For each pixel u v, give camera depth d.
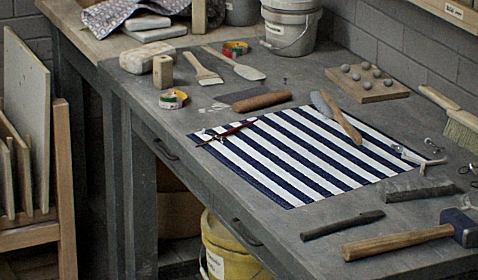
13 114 3.397
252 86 2.769
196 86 2.764
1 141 3.148
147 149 2.962
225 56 2.929
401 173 2.349
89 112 3.679
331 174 2.338
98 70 2.919
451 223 2.092
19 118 3.339
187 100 2.684
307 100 2.694
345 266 2.010
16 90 3.336
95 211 3.607
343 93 2.737
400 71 2.800
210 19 3.221
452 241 2.096
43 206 3.203
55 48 3.433
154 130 2.608
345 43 3.022
